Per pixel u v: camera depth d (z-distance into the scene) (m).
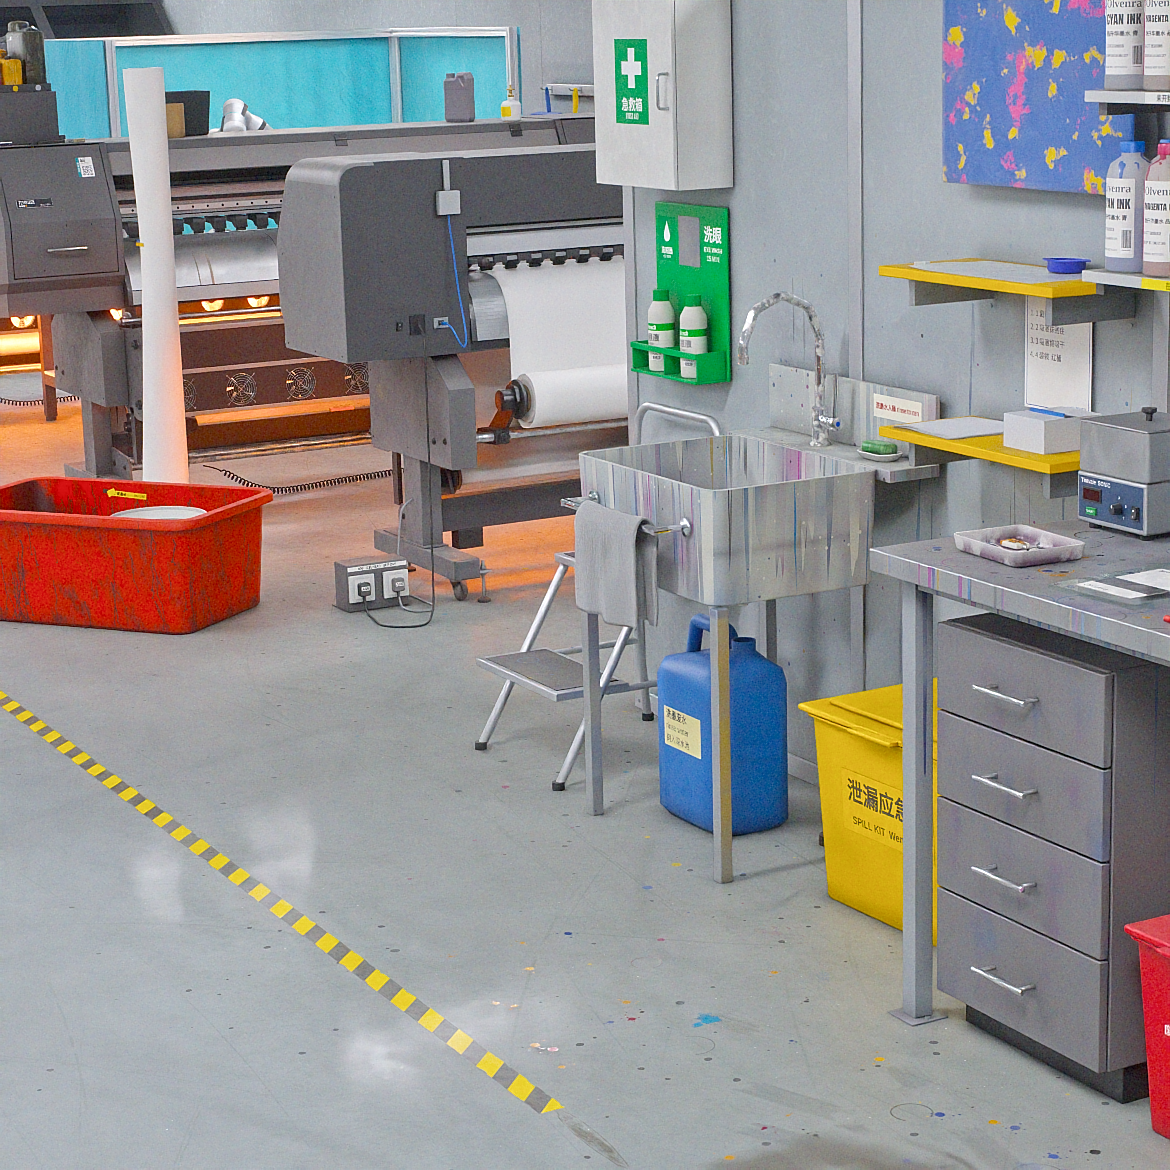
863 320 5.819
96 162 9.514
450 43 12.259
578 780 6.334
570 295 8.248
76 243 9.432
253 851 5.868
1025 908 4.478
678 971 5.071
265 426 10.162
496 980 5.051
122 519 7.852
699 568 5.461
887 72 5.618
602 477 5.778
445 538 9.259
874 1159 4.227
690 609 6.671
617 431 9.020
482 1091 4.536
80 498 8.551
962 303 5.488
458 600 8.288
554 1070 4.617
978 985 4.631
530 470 8.702
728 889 5.529
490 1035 4.782
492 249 8.159
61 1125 4.446
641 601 5.604
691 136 6.138
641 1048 4.703
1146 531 4.606
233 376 9.583
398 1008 4.923
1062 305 4.911
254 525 8.198
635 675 6.965
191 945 5.287
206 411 9.558
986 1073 4.552
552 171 8.128
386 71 12.774
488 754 6.575
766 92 6.047
